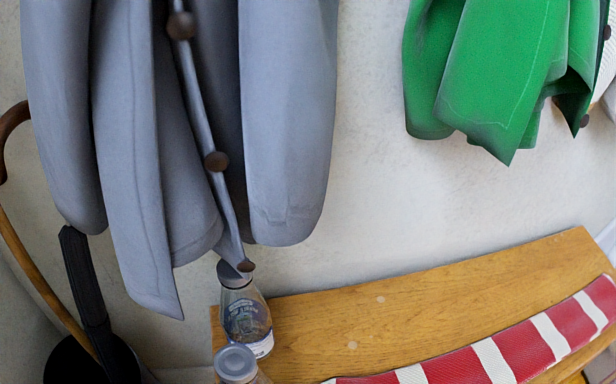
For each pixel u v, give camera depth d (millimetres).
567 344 464
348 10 355
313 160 265
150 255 265
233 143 286
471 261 661
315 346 529
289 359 510
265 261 570
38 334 506
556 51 209
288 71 214
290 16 195
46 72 173
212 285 583
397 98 437
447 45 328
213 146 245
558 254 663
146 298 303
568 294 576
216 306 580
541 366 443
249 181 266
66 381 466
